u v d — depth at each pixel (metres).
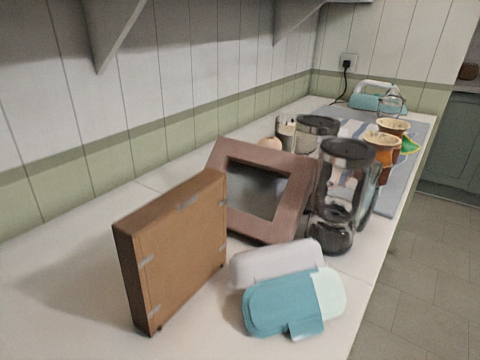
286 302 0.485
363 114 1.467
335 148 0.561
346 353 0.453
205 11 0.942
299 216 0.634
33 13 0.578
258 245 0.658
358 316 0.508
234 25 1.077
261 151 0.695
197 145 1.106
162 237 0.419
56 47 0.626
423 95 1.514
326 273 0.515
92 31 0.659
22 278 0.566
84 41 0.669
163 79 0.884
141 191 0.841
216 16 0.988
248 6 1.111
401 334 1.468
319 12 1.631
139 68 0.806
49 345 0.456
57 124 0.673
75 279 0.566
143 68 0.816
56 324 0.486
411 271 1.826
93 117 0.739
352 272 0.593
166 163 1.000
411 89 1.532
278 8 1.251
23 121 0.616
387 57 1.536
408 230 2.169
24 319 0.493
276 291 0.486
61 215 0.738
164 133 0.952
